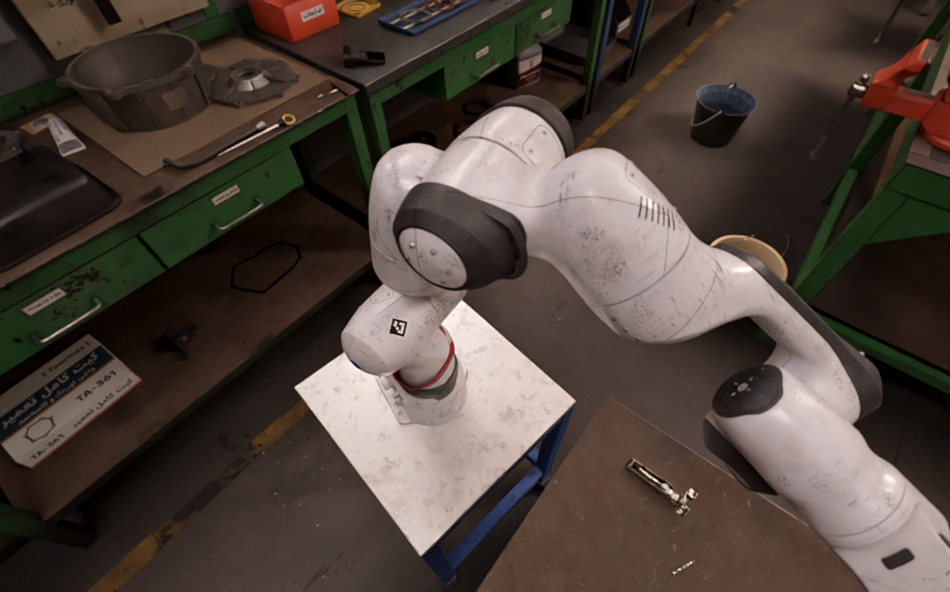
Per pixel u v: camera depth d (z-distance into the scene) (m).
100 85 1.237
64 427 1.341
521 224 0.364
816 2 3.843
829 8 3.769
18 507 1.255
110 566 1.359
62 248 0.947
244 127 1.212
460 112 2.444
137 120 1.164
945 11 2.348
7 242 0.903
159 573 1.348
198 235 1.176
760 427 0.382
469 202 0.352
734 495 0.725
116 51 1.254
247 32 1.569
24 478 1.302
